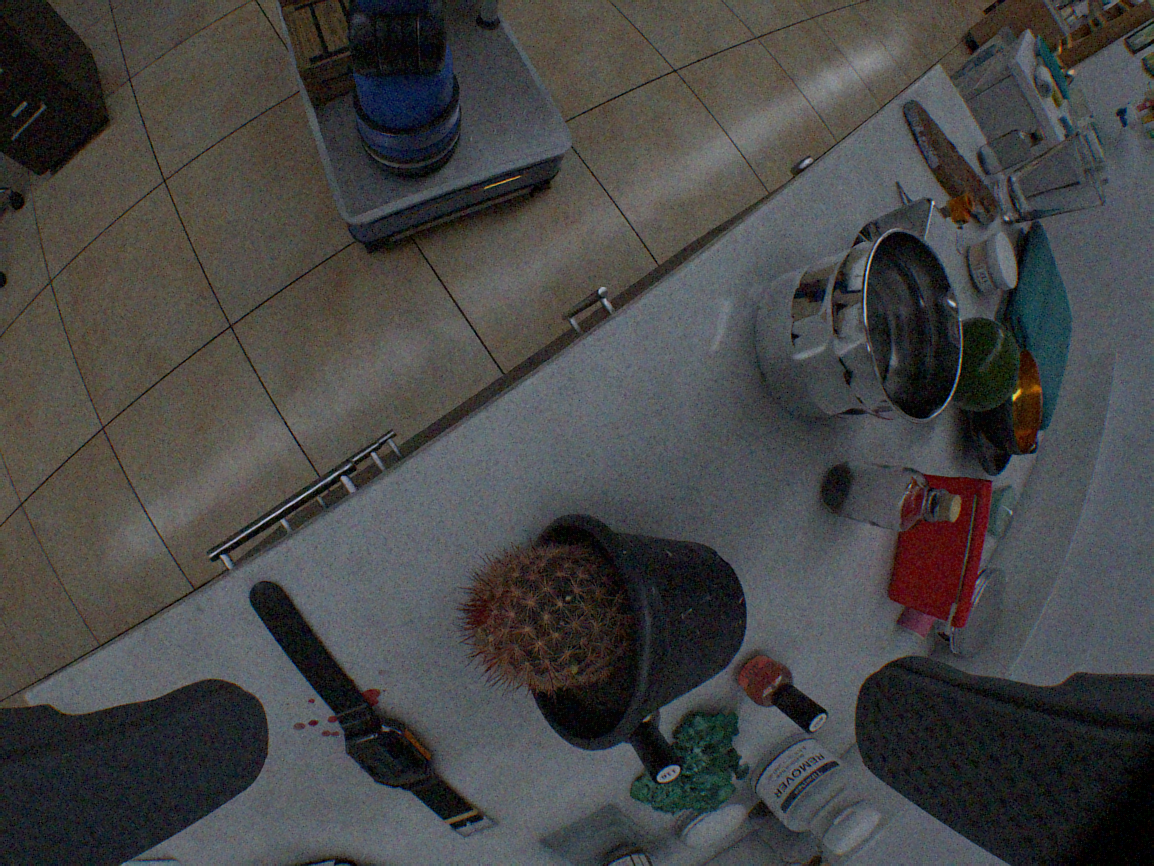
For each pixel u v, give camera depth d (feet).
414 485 0.751
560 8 4.343
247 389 3.505
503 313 3.822
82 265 3.425
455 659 0.714
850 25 5.101
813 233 0.912
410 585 0.726
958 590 0.600
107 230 3.501
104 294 3.428
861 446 0.860
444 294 3.789
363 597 0.713
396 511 0.742
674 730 0.729
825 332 0.651
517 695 0.714
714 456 0.815
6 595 2.758
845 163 0.961
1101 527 0.513
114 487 3.215
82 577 3.013
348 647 0.696
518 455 0.777
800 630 0.788
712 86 4.426
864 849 0.397
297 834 0.593
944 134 1.018
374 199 2.915
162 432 3.356
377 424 3.595
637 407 0.811
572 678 0.467
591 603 0.528
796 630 0.787
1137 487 0.422
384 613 0.713
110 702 0.590
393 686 0.693
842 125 4.656
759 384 0.845
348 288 3.708
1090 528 0.561
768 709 0.754
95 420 3.270
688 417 0.819
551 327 3.851
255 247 3.660
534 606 0.517
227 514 3.341
